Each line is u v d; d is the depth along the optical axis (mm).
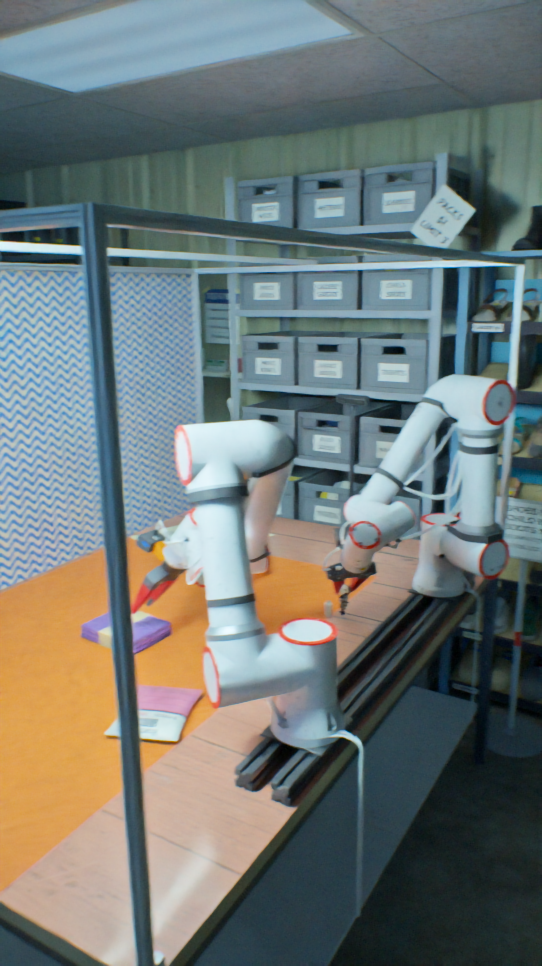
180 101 2825
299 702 1411
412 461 1950
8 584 2328
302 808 1340
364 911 2100
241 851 1217
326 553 2587
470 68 2448
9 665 1833
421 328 3332
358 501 1940
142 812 921
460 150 3074
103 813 1310
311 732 1411
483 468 1899
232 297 3217
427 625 1935
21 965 1685
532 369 2904
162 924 1079
